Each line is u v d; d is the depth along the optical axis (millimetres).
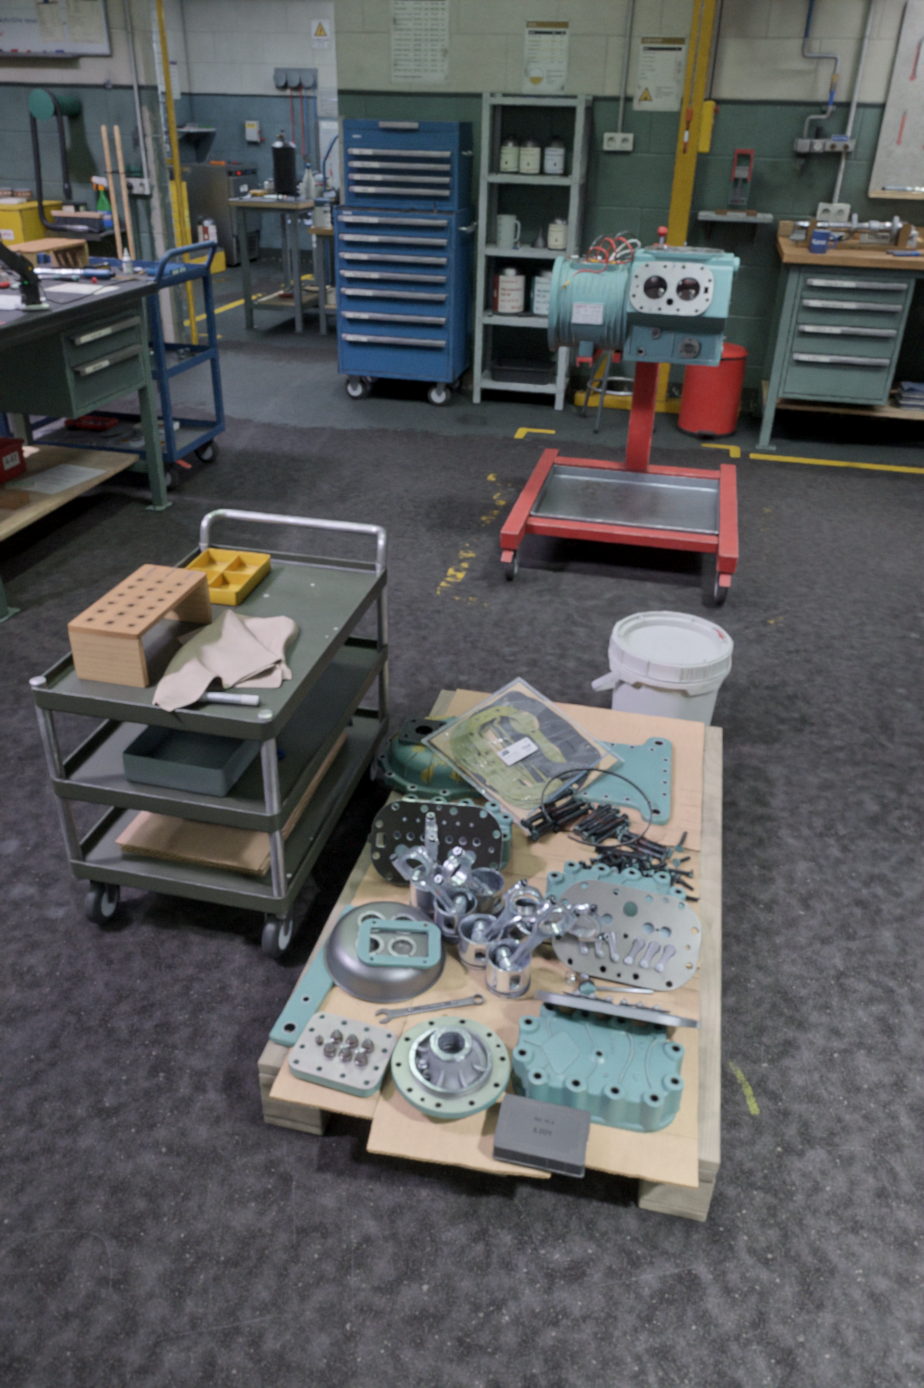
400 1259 1441
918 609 3395
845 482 4561
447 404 5595
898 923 2067
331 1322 1364
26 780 2428
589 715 2461
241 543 3763
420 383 5954
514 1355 1333
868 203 5003
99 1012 1817
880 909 2102
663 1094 1450
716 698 2846
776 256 5208
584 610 3328
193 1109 1647
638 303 3125
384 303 5303
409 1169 1563
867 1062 1761
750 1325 1373
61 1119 1625
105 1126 1616
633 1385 1305
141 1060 1728
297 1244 1456
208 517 2278
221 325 7417
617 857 1990
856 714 2788
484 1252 1452
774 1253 1461
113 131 5654
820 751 2621
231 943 1974
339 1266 1430
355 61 5212
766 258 5223
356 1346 1338
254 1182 1538
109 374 3570
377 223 5117
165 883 1883
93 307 3341
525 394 5833
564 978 1713
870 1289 1419
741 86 4887
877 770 2550
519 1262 1441
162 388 3984
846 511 4225
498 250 5211
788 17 4715
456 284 5232
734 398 5053
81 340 3329
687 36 4836
